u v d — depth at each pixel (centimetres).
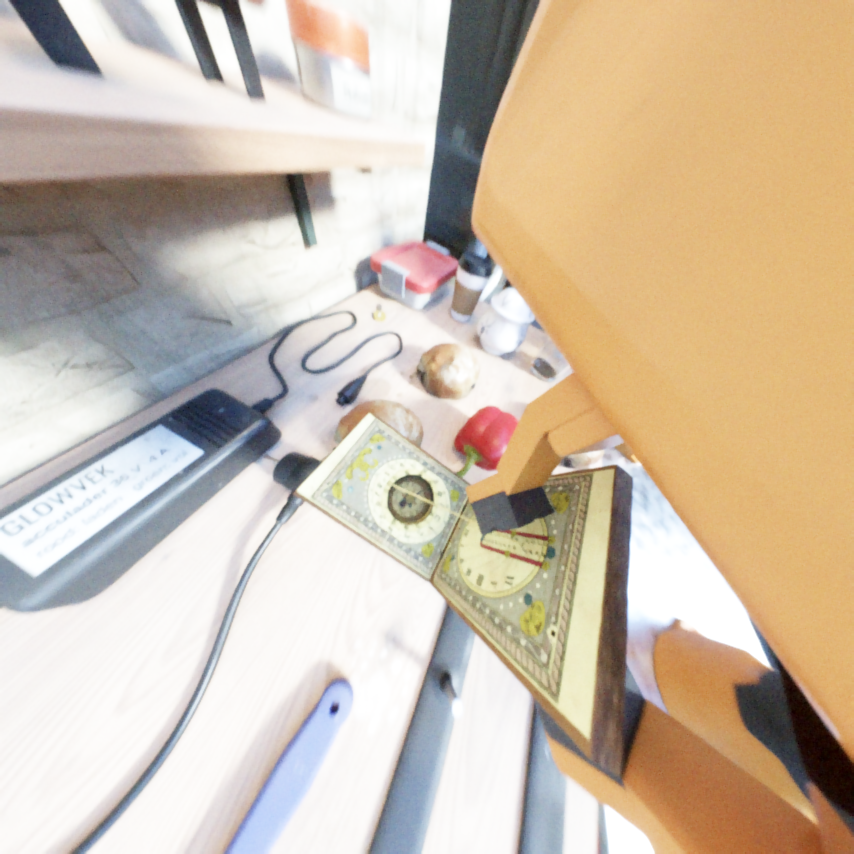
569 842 14.7
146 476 16.2
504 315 34.2
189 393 24.4
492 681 18.0
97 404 21.1
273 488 21.5
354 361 32.6
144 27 14.6
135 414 23.8
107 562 14.4
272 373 28.3
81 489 15.0
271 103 15.3
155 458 16.9
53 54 9.2
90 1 13.0
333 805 13.4
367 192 35.7
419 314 43.0
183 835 11.9
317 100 18.2
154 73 12.4
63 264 16.1
